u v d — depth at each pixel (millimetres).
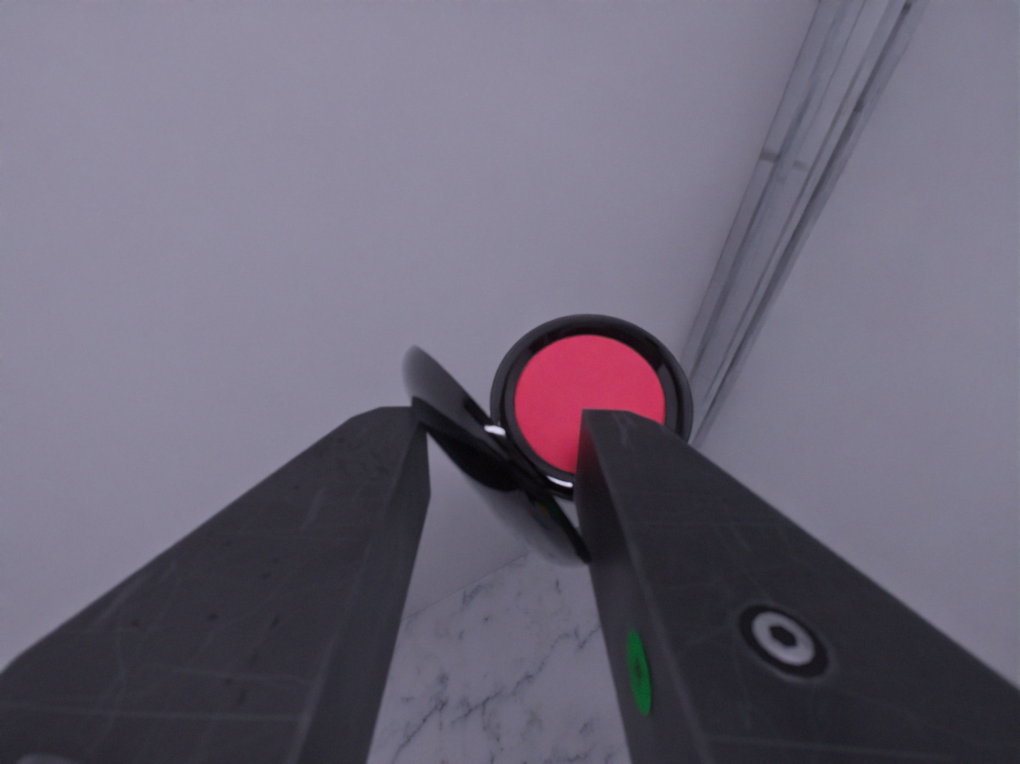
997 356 194
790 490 304
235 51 110
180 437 164
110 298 128
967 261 194
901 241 212
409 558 82
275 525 63
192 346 147
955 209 192
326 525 63
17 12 91
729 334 276
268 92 118
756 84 200
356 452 80
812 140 206
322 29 116
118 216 118
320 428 194
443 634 340
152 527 181
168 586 54
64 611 185
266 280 146
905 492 242
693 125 196
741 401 317
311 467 76
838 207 230
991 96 174
